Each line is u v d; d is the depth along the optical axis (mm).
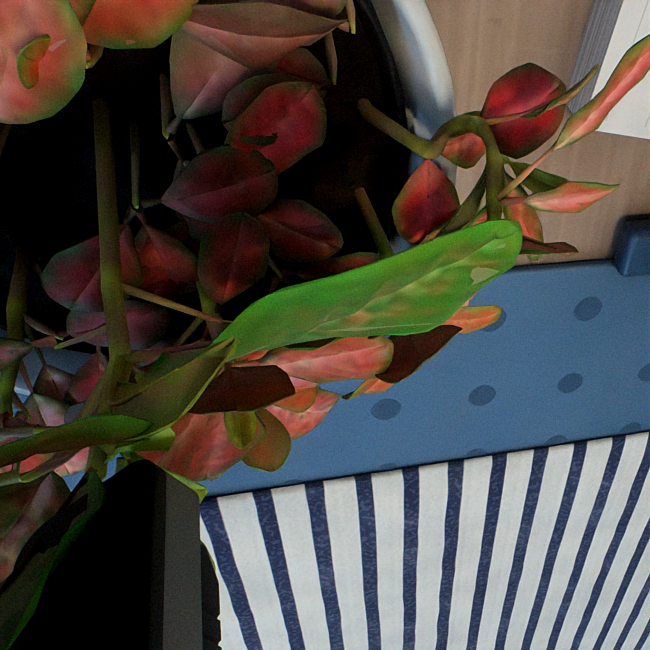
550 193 124
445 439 388
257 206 138
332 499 388
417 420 369
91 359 162
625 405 419
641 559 569
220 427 150
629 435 440
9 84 99
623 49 246
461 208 132
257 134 129
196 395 78
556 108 136
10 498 108
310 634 482
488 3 238
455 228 132
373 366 143
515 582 527
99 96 141
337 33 147
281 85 124
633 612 644
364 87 157
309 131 132
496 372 362
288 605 448
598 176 302
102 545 87
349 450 369
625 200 316
